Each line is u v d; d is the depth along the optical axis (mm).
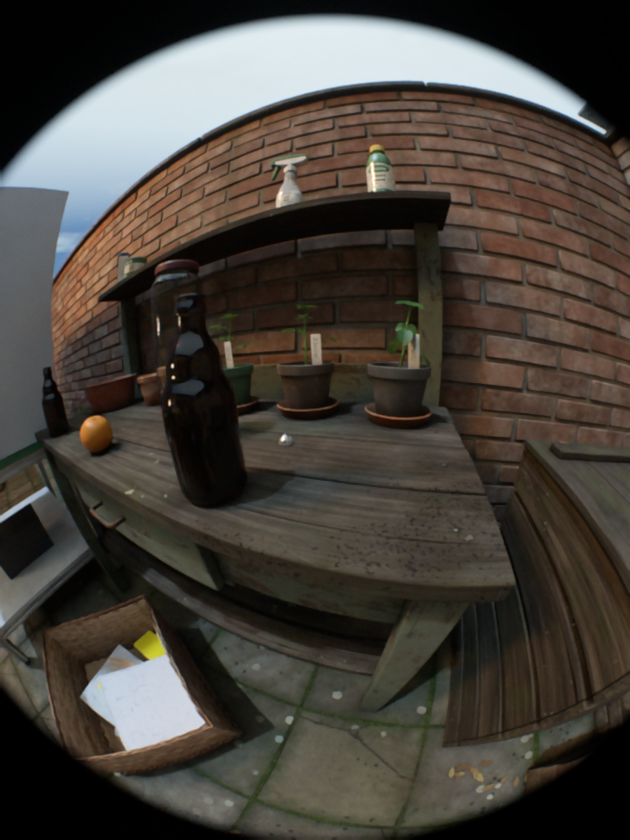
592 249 310
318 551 179
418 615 182
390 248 533
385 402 434
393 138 373
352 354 660
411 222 438
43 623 372
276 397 686
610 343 389
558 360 484
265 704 450
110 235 744
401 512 219
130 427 481
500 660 298
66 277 975
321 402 500
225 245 536
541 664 175
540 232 369
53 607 486
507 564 141
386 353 636
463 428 631
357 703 463
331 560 170
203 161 515
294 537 193
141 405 715
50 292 452
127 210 665
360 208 393
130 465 304
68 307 1044
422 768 194
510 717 147
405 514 216
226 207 585
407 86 224
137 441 396
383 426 442
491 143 284
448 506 220
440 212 365
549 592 252
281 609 583
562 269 386
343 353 669
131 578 854
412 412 432
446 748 243
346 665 420
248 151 476
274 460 327
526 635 260
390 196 339
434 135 333
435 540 180
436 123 305
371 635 499
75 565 619
